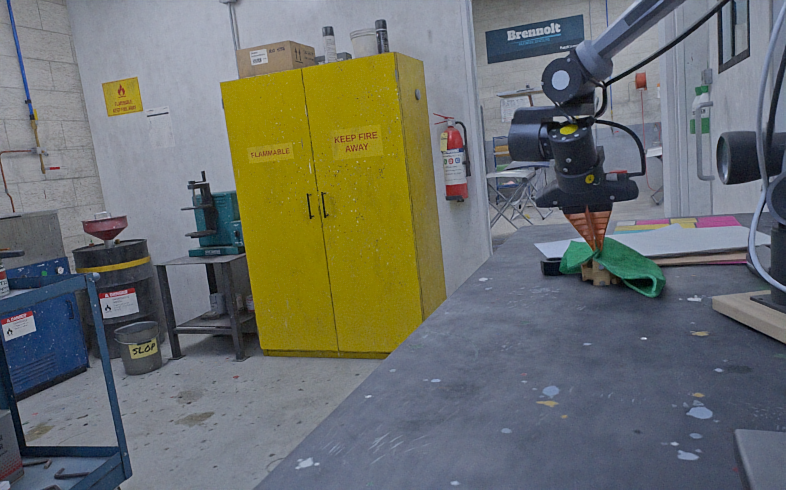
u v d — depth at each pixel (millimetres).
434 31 3258
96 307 1898
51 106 3958
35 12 3879
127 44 3988
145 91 4011
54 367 3406
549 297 851
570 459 418
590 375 560
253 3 3606
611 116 10325
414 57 3325
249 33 3655
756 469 300
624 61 10124
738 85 1826
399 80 2928
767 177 600
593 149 757
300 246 3280
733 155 783
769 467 300
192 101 3895
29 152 3790
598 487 381
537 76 10662
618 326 692
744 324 652
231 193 3661
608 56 715
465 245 3432
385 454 453
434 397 549
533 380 563
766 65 508
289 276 3343
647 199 9242
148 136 4075
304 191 3205
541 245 1270
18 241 3238
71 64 4118
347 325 3272
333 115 3060
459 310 834
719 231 1179
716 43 2180
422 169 3206
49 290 1725
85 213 4171
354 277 3199
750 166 782
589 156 755
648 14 659
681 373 542
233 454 2347
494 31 10766
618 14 10019
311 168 3163
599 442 437
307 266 3289
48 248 3405
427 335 736
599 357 602
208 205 3550
